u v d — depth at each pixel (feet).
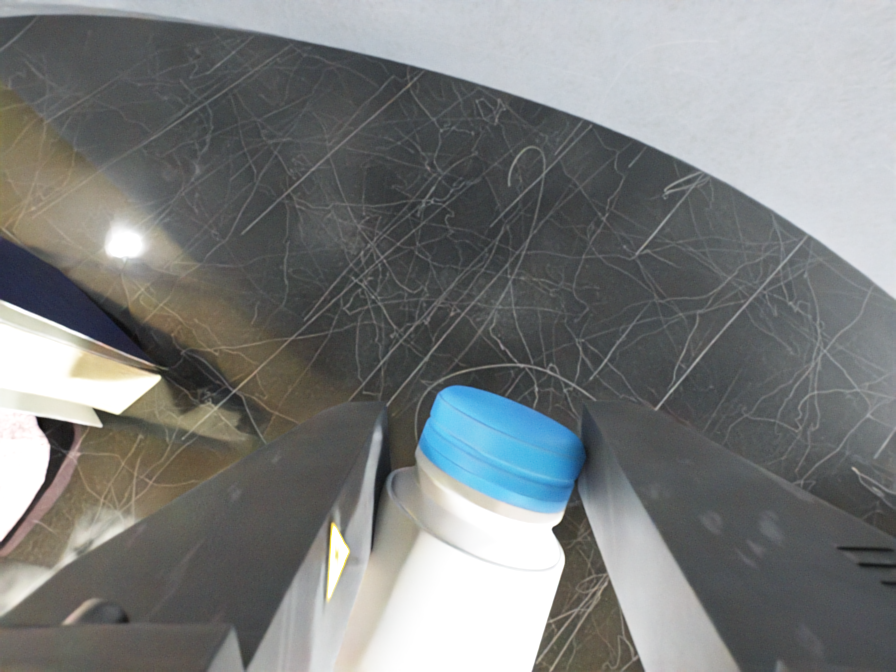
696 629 0.170
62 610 0.179
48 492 0.803
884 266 1.533
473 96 1.093
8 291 0.624
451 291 0.926
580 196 0.999
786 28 0.962
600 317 0.906
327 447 0.297
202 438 0.832
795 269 0.939
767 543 0.195
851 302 0.914
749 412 0.843
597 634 0.729
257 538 0.212
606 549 0.290
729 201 0.993
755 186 1.344
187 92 1.099
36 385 0.669
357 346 0.889
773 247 0.955
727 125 1.185
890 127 1.106
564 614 0.738
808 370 0.869
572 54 1.110
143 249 0.961
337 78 1.113
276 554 0.201
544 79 1.190
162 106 1.085
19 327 0.588
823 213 1.381
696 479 0.243
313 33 1.240
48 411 0.735
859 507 0.791
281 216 0.986
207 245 0.963
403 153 1.039
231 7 1.236
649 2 0.971
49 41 1.146
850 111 1.089
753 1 0.932
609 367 0.873
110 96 1.094
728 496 0.228
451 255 0.953
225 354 0.885
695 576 0.178
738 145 1.232
